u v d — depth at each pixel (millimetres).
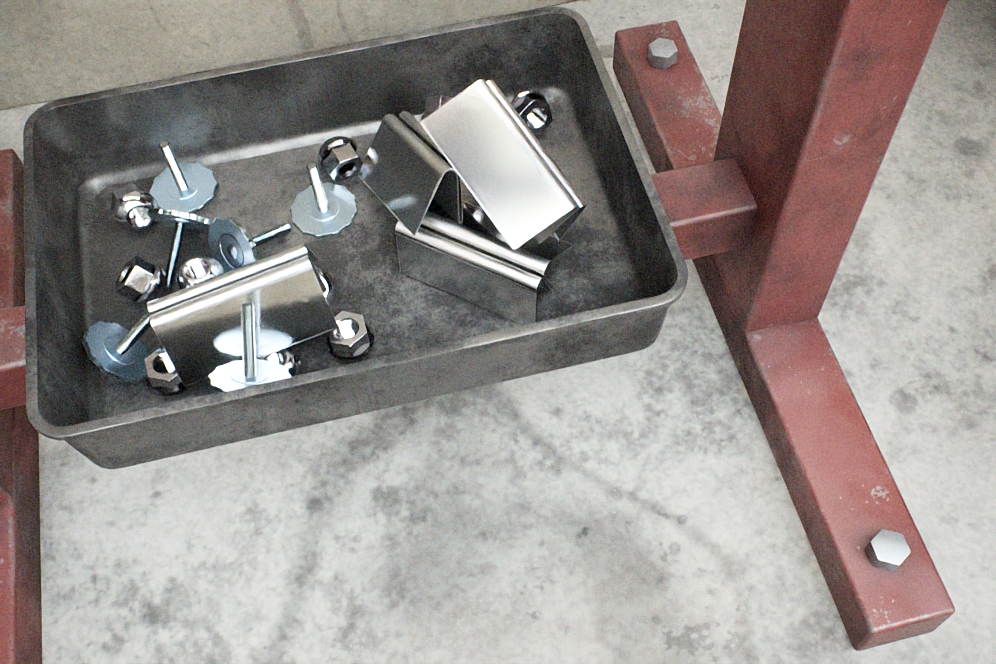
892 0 449
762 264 614
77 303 562
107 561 647
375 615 626
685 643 613
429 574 638
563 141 625
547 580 635
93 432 471
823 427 638
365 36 868
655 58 789
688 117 770
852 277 742
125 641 622
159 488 672
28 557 628
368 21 856
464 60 613
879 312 727
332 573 640
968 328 718
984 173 787
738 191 607
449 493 665
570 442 681
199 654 617
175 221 575
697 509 656
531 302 539
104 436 486
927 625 591
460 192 534
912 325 721
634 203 555
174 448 514
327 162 600
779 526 649
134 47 823
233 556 647
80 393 533
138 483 674
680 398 696
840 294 735
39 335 500
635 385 702
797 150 529
